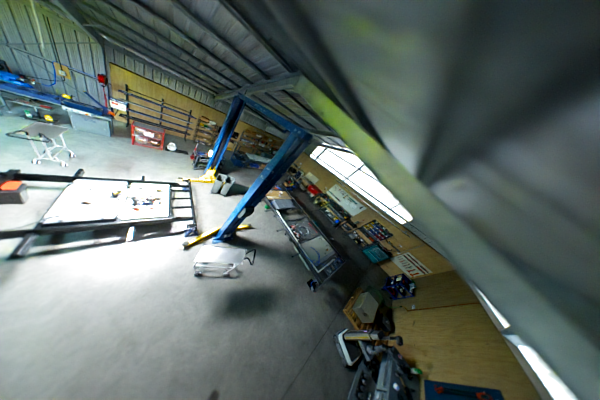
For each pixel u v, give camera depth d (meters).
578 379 0.658
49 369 1.346
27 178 2.175
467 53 0.147
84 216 2.073
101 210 2.225
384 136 1.222
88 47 3.912
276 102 4.009
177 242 2.821
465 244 0.926
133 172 3.689
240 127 7.568
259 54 2.185
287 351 2.289
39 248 1.910
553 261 0.496
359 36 0.367
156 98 5.206
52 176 2.289
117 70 4.312
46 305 1.602
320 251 4.212
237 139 8.096
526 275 0.732
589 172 0.191
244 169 7.215
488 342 2.273
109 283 1.959
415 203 1.120
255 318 2.436
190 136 6.843
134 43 3.411
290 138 1.715
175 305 2.096
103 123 4.033
